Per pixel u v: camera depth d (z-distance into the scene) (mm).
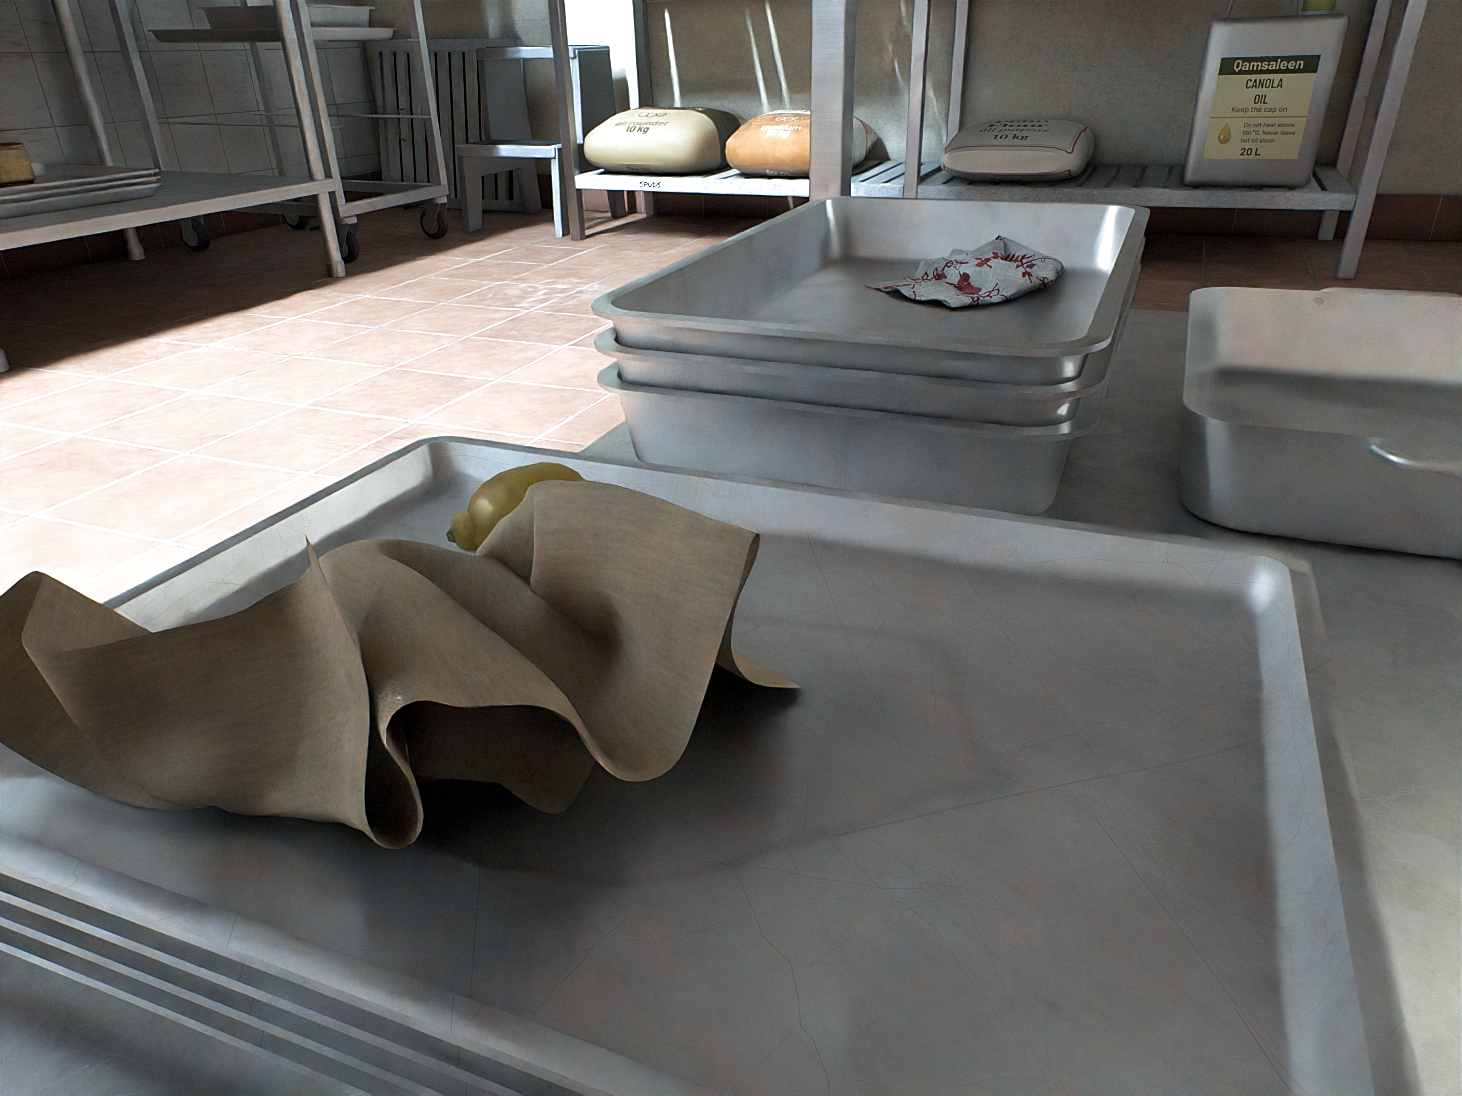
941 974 272
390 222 2969
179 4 2589
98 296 2144
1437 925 336
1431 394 790
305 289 2176
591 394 1495
